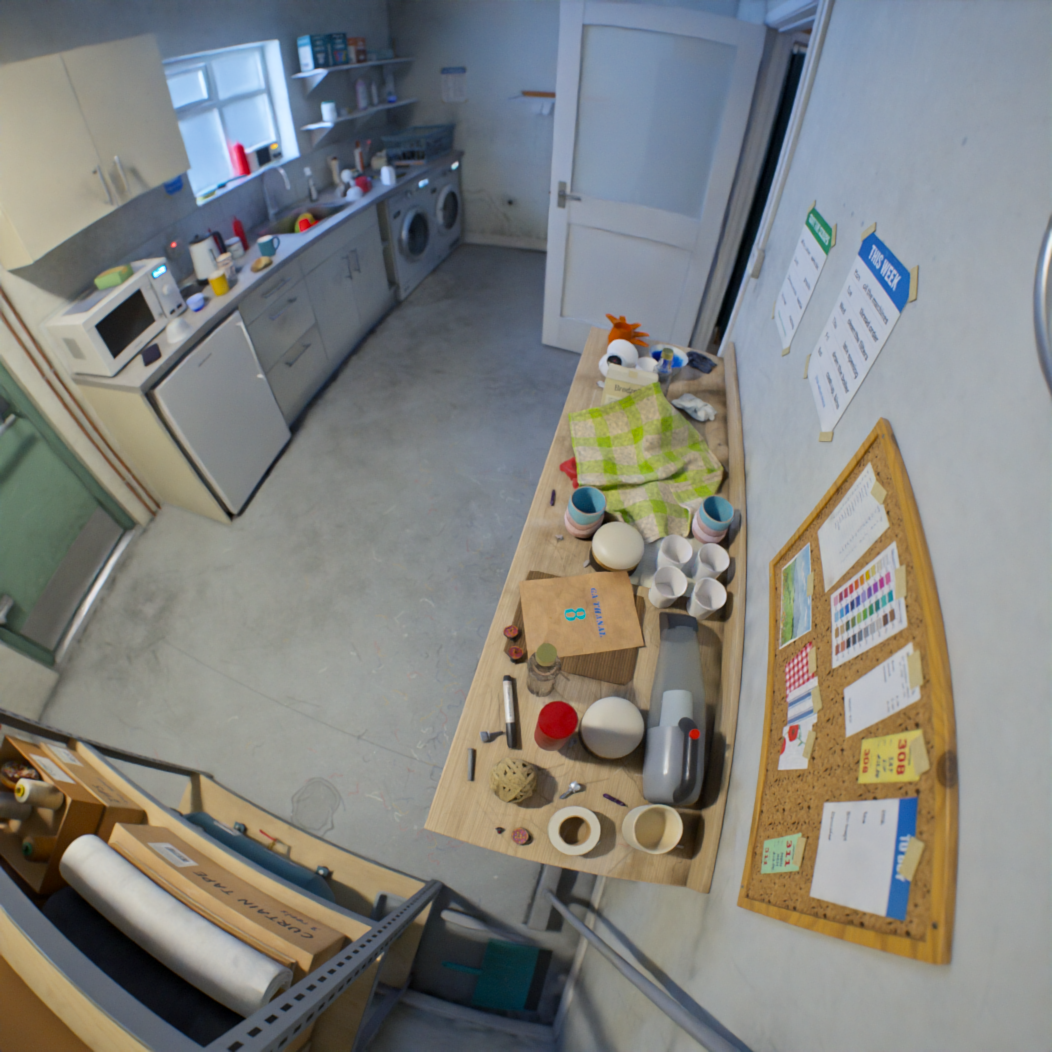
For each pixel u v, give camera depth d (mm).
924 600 330
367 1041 587
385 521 2055
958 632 286
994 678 230
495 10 2080
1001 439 266
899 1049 140
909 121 365
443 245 3497
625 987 656
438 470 2233
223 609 1759
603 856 650
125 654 1580
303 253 1955
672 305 2326
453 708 1600
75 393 1384
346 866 1164
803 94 731
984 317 286
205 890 533
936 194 339
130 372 1314
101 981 185
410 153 2739
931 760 260
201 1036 309
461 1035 798
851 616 459
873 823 295
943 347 354
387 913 1084
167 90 1003
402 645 1730
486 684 826
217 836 963
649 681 835
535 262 3601
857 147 527
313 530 2013
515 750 758
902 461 419
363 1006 547
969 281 303
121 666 1546
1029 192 202
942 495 344
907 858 235
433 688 1640
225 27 1214
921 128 343
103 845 482
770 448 903
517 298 3209
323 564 1916
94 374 1329
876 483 461
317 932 589
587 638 878
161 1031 173
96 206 991
